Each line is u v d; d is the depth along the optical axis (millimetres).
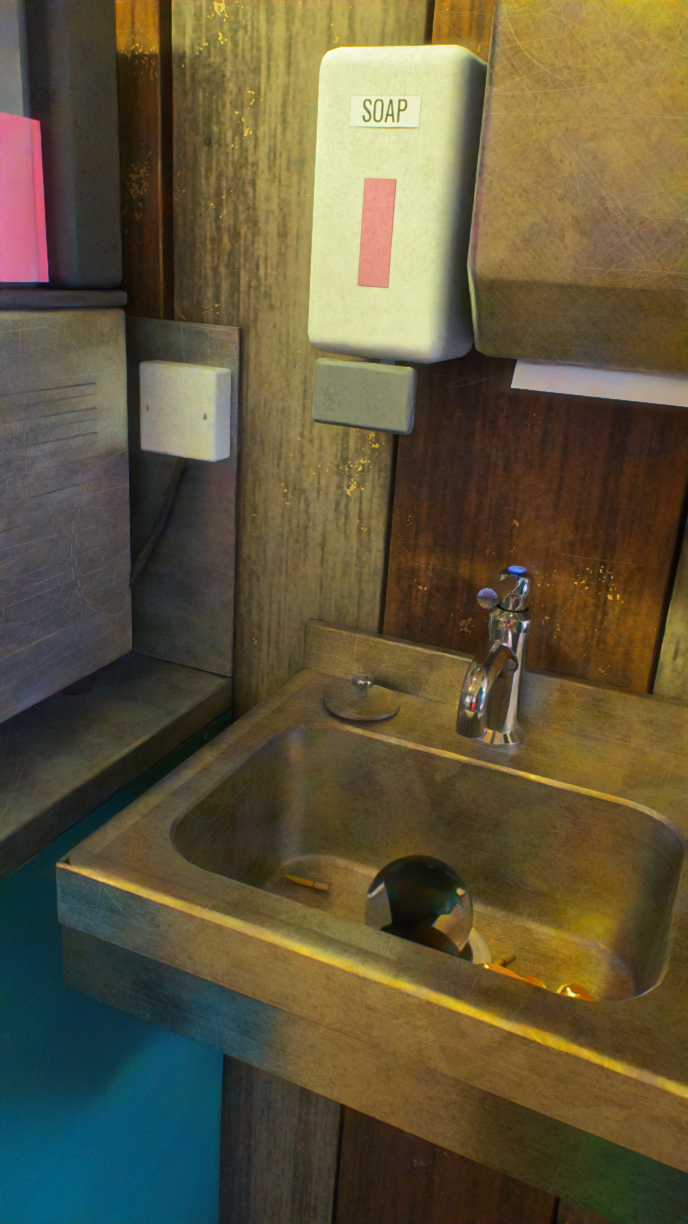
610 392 653
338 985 537
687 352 606
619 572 769
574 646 803
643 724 782
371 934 557
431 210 651
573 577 786
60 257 737
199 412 841
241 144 793
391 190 658
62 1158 840
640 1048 490
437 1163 1038
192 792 688
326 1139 1097
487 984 525
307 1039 562
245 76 775
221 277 835
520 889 764
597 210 578
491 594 673
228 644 939
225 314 844
